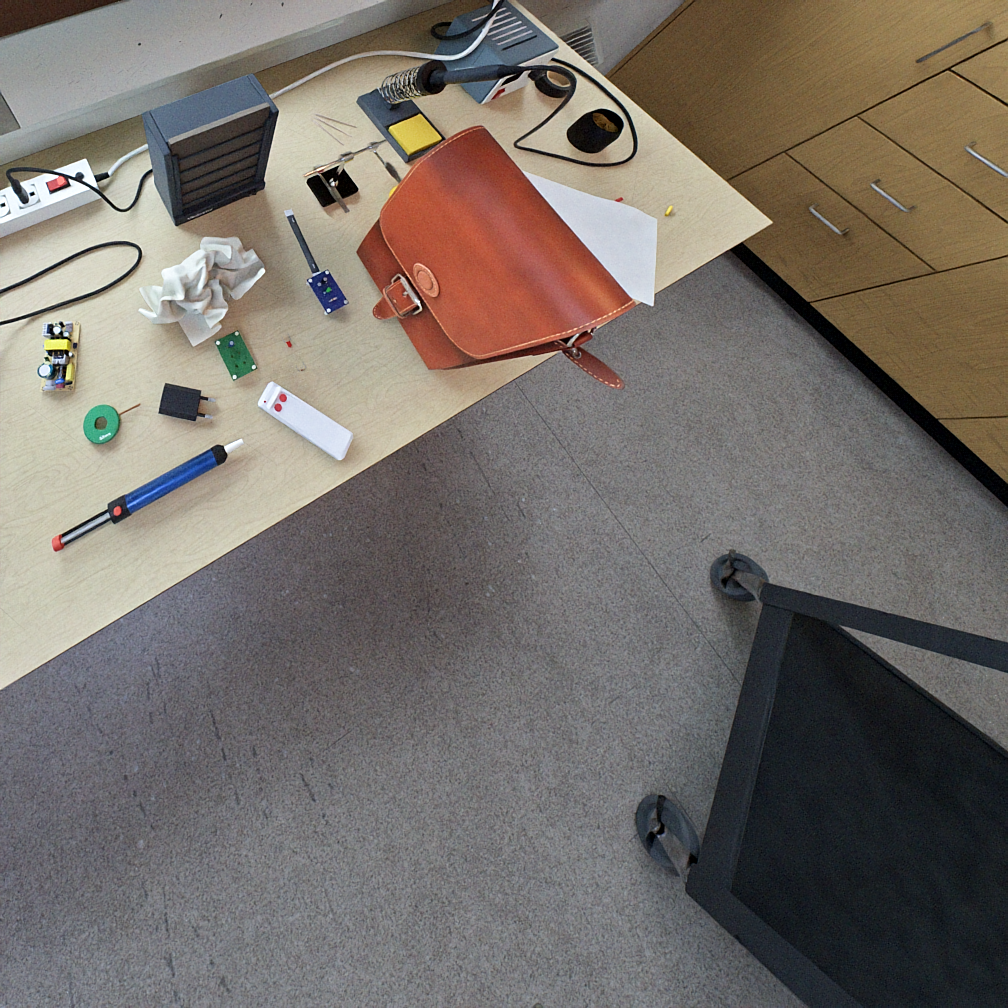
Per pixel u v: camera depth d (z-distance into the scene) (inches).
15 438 19.69
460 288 15.84
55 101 11.93
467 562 47.12
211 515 18.50
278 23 13.28
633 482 50.58
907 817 34.06
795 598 39.31
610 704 42.36
